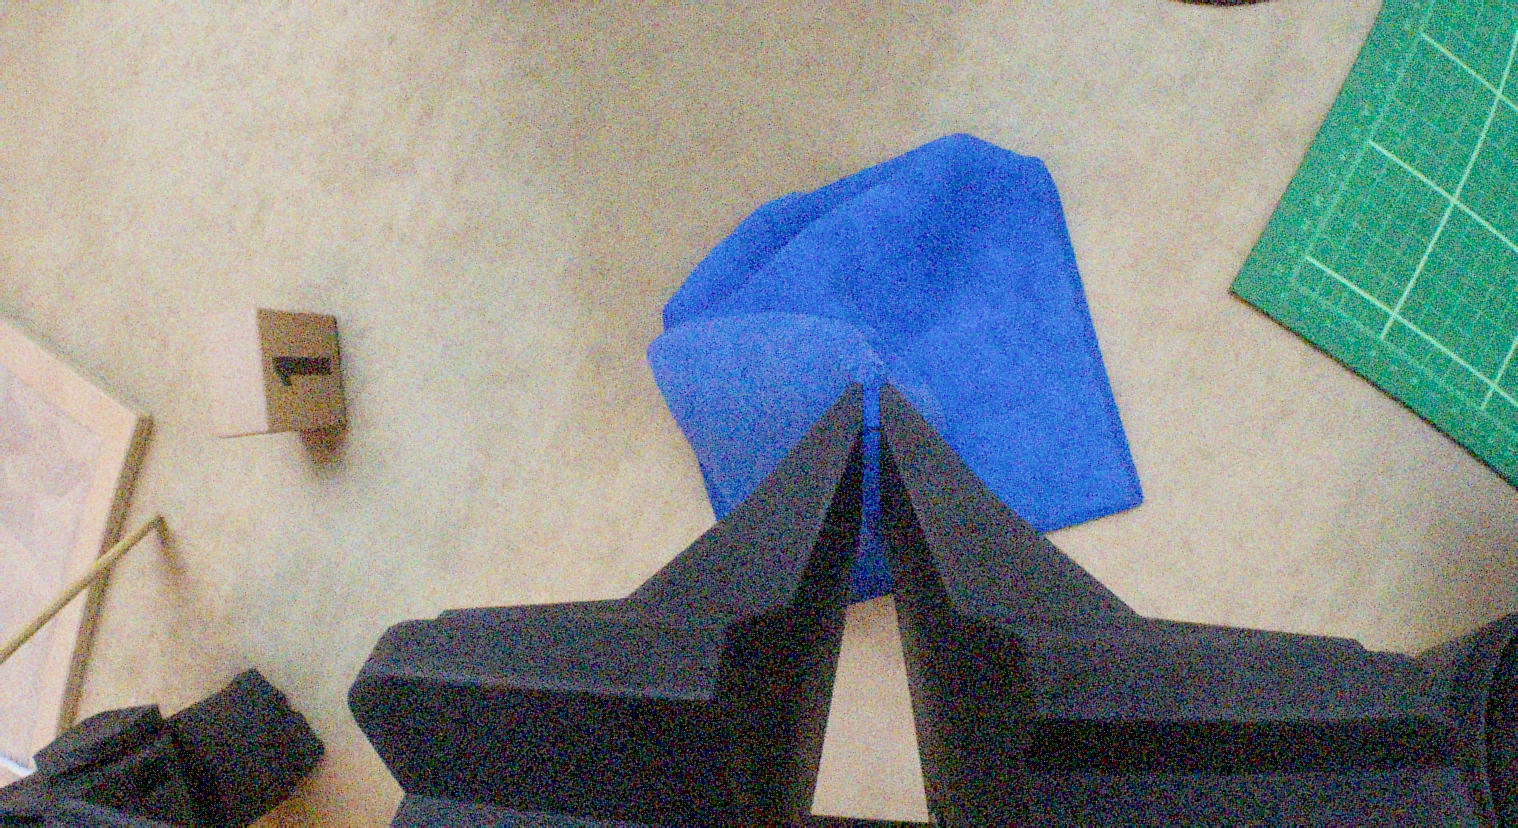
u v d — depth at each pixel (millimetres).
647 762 54
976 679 64
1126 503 283
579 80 315
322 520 350
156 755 259
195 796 301
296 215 343
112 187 363
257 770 321
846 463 99
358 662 351
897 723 307
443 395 334
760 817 69
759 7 300
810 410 154
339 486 347
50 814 214
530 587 332
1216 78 271
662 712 50
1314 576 274
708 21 304
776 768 74
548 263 322
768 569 79
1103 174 281
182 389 361
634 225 314
